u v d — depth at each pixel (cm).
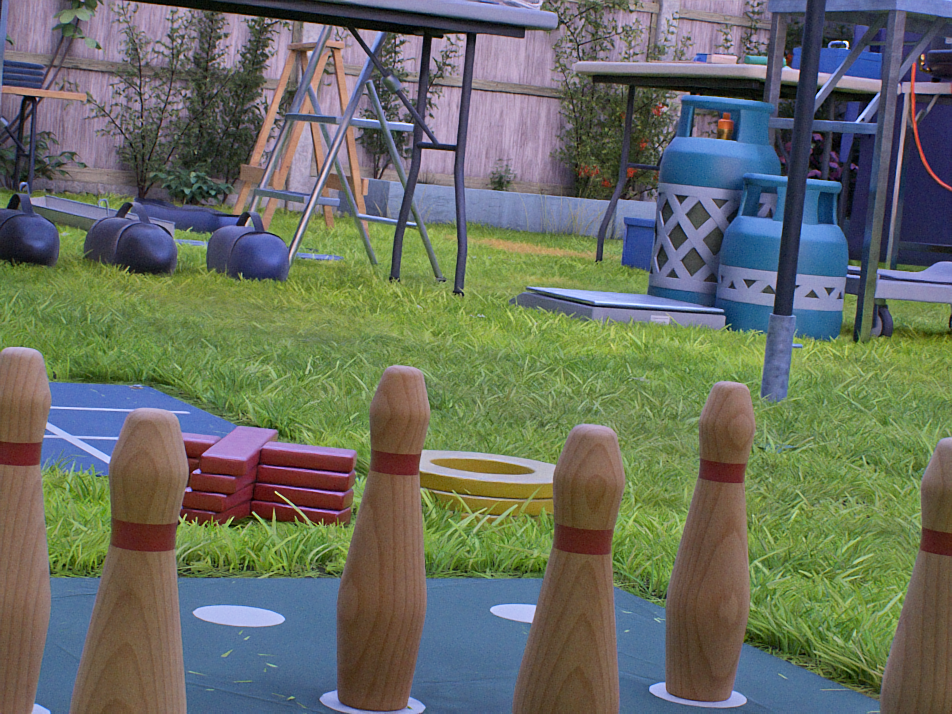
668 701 160.2
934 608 137.0
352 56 1067.0
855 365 456.7
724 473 160.1
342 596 149.4
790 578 212.4
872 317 549.2
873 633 183.5
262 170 816.0
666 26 1134.0
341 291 533.2
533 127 1114.6
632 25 1132.3
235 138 1012.7
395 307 491.8
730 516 160.1
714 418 159.8
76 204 732.5
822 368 432.2
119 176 1020.7
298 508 220.1
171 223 650.5
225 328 408.8
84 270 508.0
